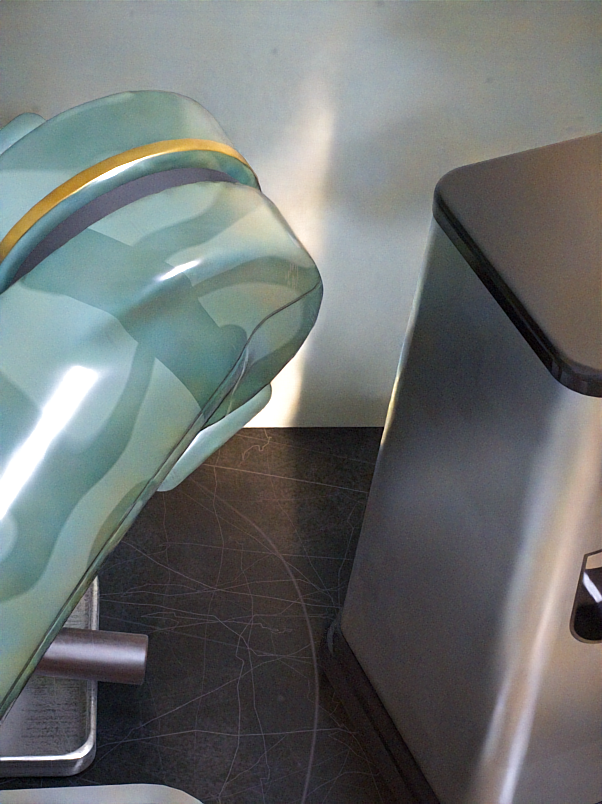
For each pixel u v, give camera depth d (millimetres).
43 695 772
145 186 476
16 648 458
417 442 659
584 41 750
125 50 743
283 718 773
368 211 802
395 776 735
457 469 635
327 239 811
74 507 461
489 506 620
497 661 642
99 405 463
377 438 882
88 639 754
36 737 758
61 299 464
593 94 767
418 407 652
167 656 792
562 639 632
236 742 764
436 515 658
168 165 480
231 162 493
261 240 472
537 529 598
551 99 768
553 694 652
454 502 643
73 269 465
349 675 762
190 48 744
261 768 756
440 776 706
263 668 789
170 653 793
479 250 588
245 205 478
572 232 594
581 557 605
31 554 456
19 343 463
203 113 500
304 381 865
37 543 456
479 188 607
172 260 460
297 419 881
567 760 685
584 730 676
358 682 755
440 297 619
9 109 759
